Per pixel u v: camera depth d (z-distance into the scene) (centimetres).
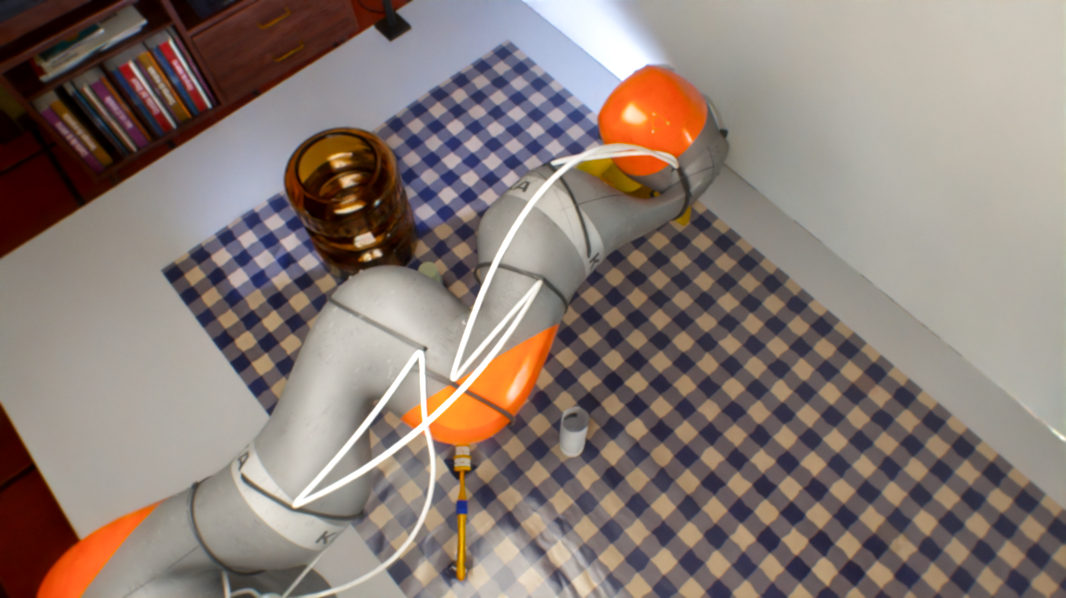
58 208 254.3
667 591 111.2
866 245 127.9
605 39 150.0
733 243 137.1
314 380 72.6
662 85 82.3
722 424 122.2
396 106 153.3
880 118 108.4
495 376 73.3
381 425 123.5
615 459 120.1
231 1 232.3
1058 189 93.4
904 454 119.3
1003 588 110.2
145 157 263.0
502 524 115.9
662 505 116.8
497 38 160.9
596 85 154.5
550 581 112.1
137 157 249.8
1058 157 90.7
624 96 83.1
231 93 256.1
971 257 111.3
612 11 142.4
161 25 222.5
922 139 104.9
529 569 113.0
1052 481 117.0
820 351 127.4
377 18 289.8
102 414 125.6
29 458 216.1
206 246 139.6
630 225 82.8
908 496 116.4
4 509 209.8
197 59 238.1
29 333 132.6
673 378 125.8
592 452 120.7
